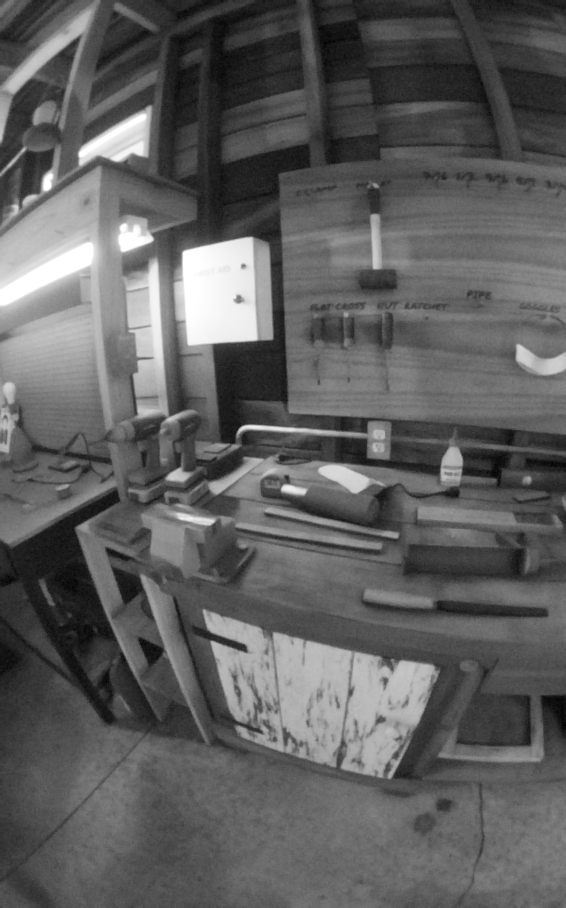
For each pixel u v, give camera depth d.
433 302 0.901
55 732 0.924
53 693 1.109
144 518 0.613
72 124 0.701
